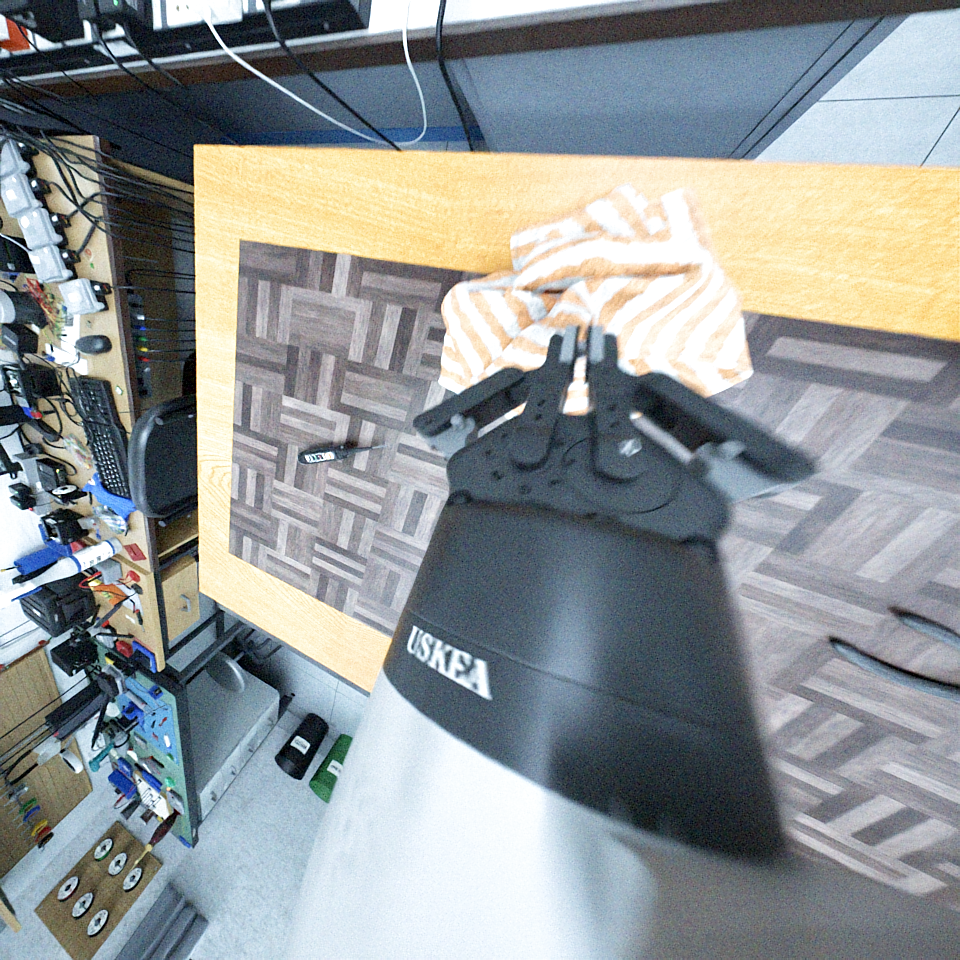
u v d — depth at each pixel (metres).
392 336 0.356
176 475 0.772
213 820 2.002
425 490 0.397
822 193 0.215
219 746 1.874
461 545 0.074
